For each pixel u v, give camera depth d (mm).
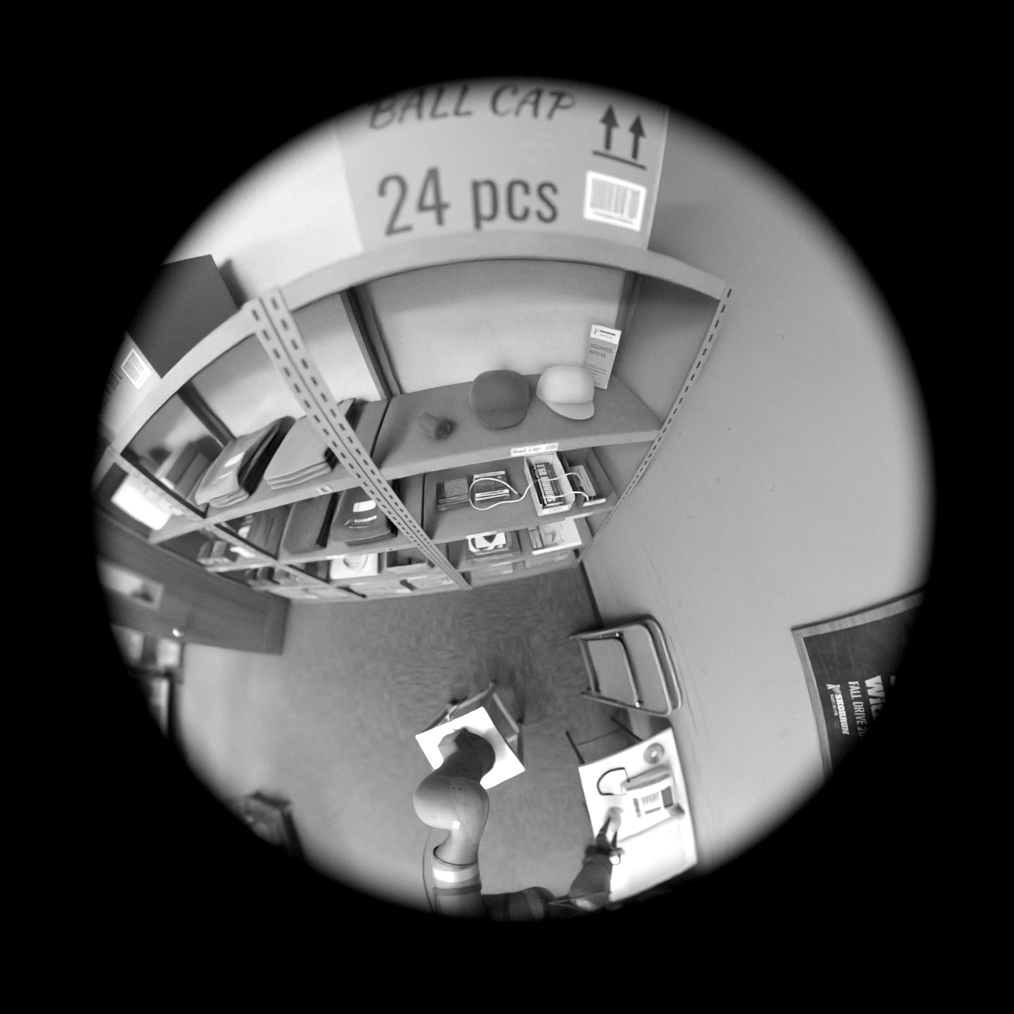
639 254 223
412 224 172
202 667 863
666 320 503
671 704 593
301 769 675
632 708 775
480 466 1105
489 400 581
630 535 1001
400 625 1512
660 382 625
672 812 318
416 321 557
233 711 753
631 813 369
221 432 528
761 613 355
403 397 718
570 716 1148
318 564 1231
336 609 1535
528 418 620
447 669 1347
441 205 158
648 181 125
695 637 592
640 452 830
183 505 340
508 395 572
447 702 1209
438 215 170
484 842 560
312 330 458
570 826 631
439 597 1653
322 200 184
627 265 241
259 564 782
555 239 208
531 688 1278
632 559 1004
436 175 121
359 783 739
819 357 162
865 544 129
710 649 516
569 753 988
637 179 126
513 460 1125
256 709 859
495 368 760
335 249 305
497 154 107
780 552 317
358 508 879
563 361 779
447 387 739
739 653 402
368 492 571
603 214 182
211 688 782
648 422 623
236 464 464
